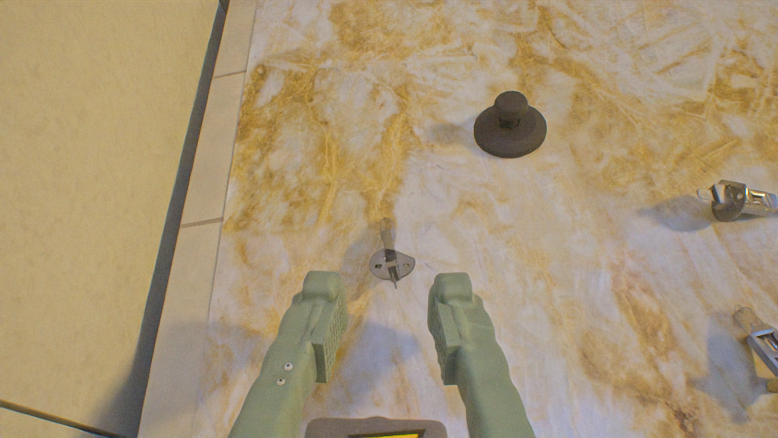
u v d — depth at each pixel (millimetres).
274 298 262
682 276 227
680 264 230
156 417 237
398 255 244
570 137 287
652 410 198
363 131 322
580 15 349
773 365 187
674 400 198
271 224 292
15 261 204
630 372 208
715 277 224
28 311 207
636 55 316
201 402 236
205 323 262
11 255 203
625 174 265
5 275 198
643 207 252
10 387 192
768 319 209
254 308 261
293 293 262
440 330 188
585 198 261
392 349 234
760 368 198
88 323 241
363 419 105
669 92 292
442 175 289
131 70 314
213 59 450
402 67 352
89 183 259
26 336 204
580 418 201
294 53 387
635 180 262
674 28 324
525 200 268
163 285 313
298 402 160
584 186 266
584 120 292
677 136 273
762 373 197
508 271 246
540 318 229
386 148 309
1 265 197
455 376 180
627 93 298
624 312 223
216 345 252
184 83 386
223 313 263
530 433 142
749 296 216
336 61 371
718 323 212
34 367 205
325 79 361
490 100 317
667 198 252
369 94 342
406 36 373
